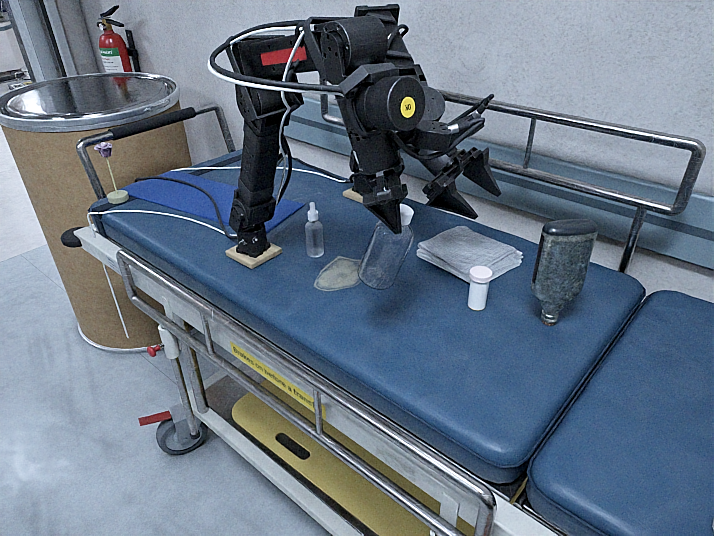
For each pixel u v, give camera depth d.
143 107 1.647
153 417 1.563
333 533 1.247
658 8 0.990
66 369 1.986
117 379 1.937
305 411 1.528
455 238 1.164
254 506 1.509
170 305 1.179
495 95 1.273
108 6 2.265
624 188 1.145
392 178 0.708
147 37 2.168
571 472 0.692
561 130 1.203
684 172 1.076
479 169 0.943
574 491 0.671
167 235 1.232
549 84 1.178
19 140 1.627
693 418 0.761
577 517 0.660
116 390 1.892
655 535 0.625
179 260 1.150
